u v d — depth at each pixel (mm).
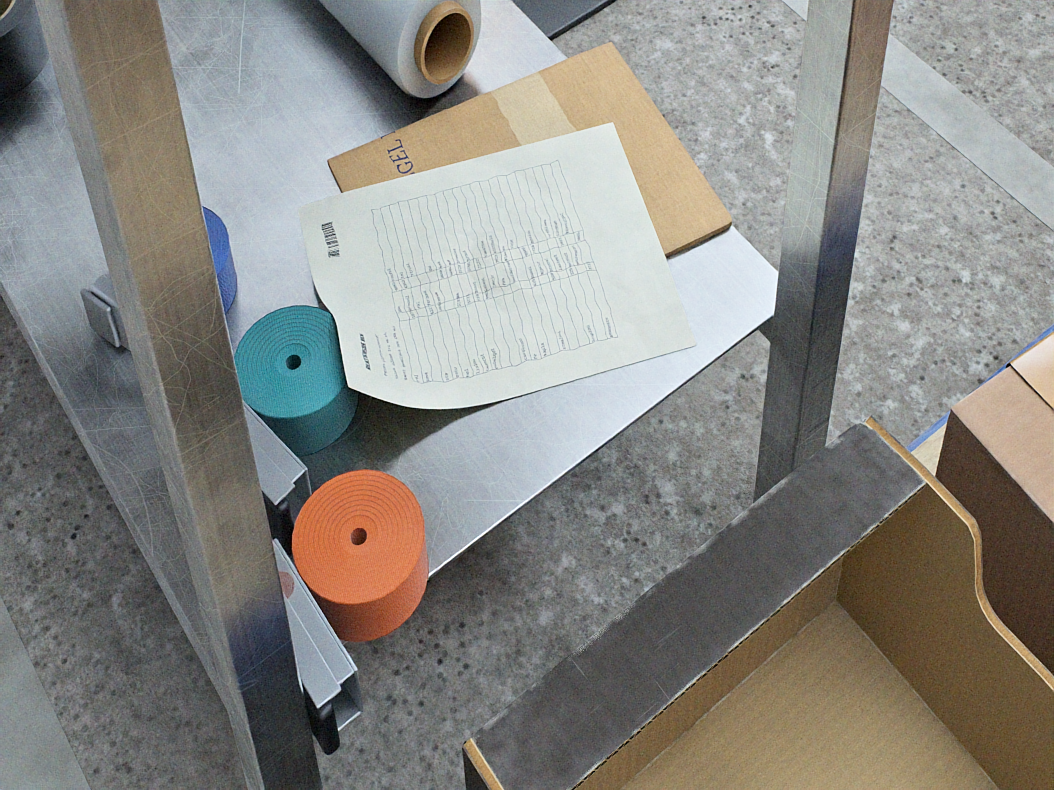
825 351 1104
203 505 749
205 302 682
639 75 1604
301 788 937
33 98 1285
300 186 1211
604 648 769
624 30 1649
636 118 1239
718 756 895
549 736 741
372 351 1071
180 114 621
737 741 901
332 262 1152
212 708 1176
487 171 1207
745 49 1622
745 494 1279
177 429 710
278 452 1001
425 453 1048
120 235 633
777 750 896
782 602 782
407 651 1200
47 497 1302
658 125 1233
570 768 731
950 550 830
